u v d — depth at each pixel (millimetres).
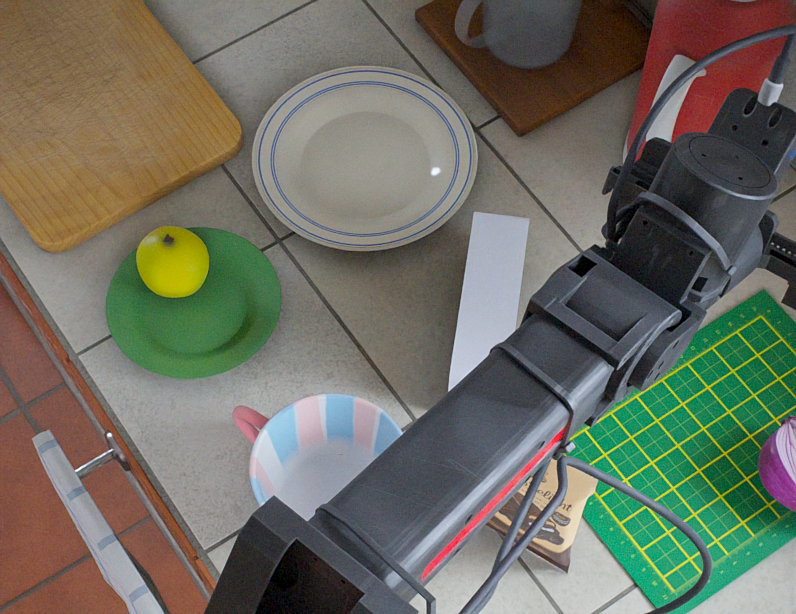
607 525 1122
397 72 1302
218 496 1137
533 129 1292
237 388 1180
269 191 1245
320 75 1301
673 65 1080
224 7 1362
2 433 2145
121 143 1271
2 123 1282
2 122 1282
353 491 688
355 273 1229
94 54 1317
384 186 1262
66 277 1228
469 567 1109
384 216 1248
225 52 1337
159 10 1360
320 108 1292
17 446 2136
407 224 1232
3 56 1316
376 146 1282
